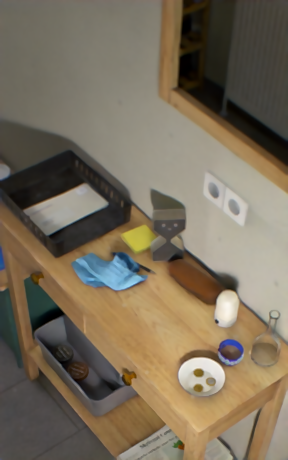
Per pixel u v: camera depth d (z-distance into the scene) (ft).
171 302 5.847
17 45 6.846
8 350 8.845
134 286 5.939
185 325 5.712
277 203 4.919
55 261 6.086
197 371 5.414
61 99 6.686
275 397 5.863
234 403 5.297
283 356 5.555
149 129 5.741
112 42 5.526
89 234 6.262
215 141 5.126
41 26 6.285
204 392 5.306
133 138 6.008
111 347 5.857
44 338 7.938
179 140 5.482
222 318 5.631
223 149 5.099
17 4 6.430
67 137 6.984
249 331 5.691
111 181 6.711
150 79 5.376
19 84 7.250
